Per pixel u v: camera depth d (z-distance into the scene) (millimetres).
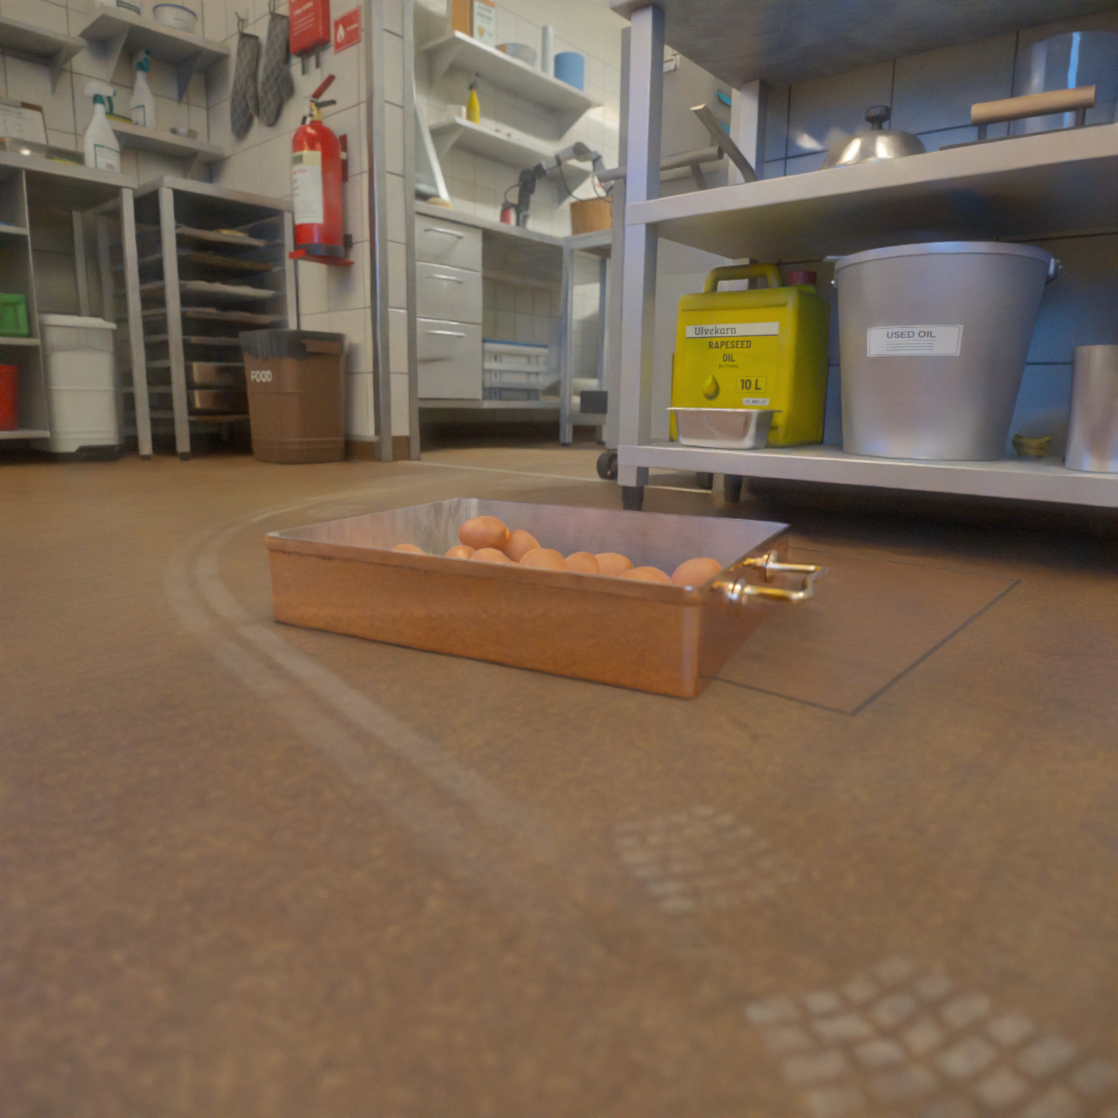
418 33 3539
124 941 288
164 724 482
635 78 1210
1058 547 1166
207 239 2463
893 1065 239
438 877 333
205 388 3055
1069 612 788
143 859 340
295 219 2325
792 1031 252
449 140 3594
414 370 2529
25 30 2273
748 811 392
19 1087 223
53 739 457
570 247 3308
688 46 1315
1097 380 925
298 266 2641
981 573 970
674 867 344
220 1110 219
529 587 574
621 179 1889
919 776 431
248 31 2642
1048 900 321
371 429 2503
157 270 2563
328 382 2403
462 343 3035
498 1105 224
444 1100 225
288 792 403
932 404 1079
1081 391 947
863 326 1120
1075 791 415
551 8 4144
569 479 2045
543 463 2553
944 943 295
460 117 3558
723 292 1331
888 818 387
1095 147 845
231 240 2506
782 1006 263
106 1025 248
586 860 348
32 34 2300
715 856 352
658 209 1218
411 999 264
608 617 550
